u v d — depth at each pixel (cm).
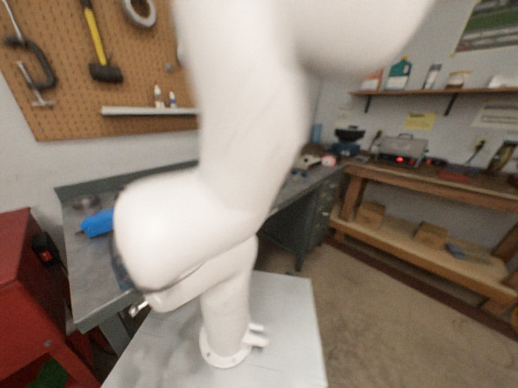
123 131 84.7
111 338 45.5
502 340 111.8
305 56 13.5
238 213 16.1
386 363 100.2
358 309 127.0
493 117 130.6
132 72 80.1
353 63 13.6
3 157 63.7
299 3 10.5
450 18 130.7
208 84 9.8
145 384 33.1
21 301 42.9
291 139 11.9
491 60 124.2
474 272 126.1
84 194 81.9
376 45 12.2
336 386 91.5
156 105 87.3
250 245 26.8
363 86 164.6
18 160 66.3
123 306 41.8
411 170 131.1
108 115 78.9
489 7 118.7
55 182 75.2
